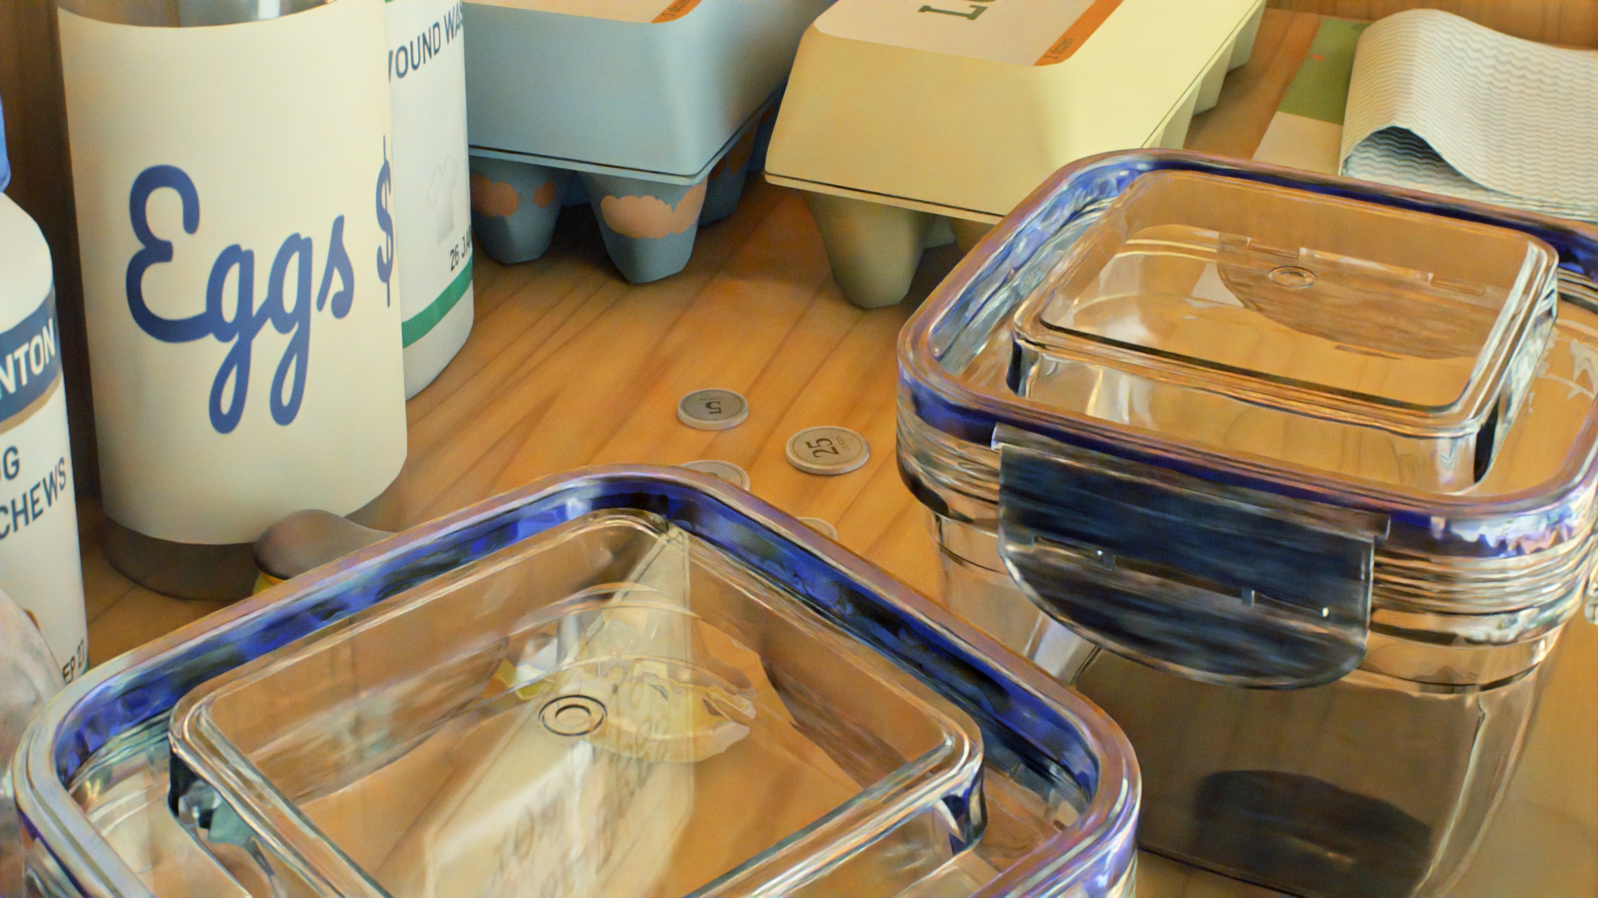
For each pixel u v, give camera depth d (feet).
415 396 2.412
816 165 2.496
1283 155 2.922
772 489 2.249
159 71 1.937
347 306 2.052
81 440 2.253
